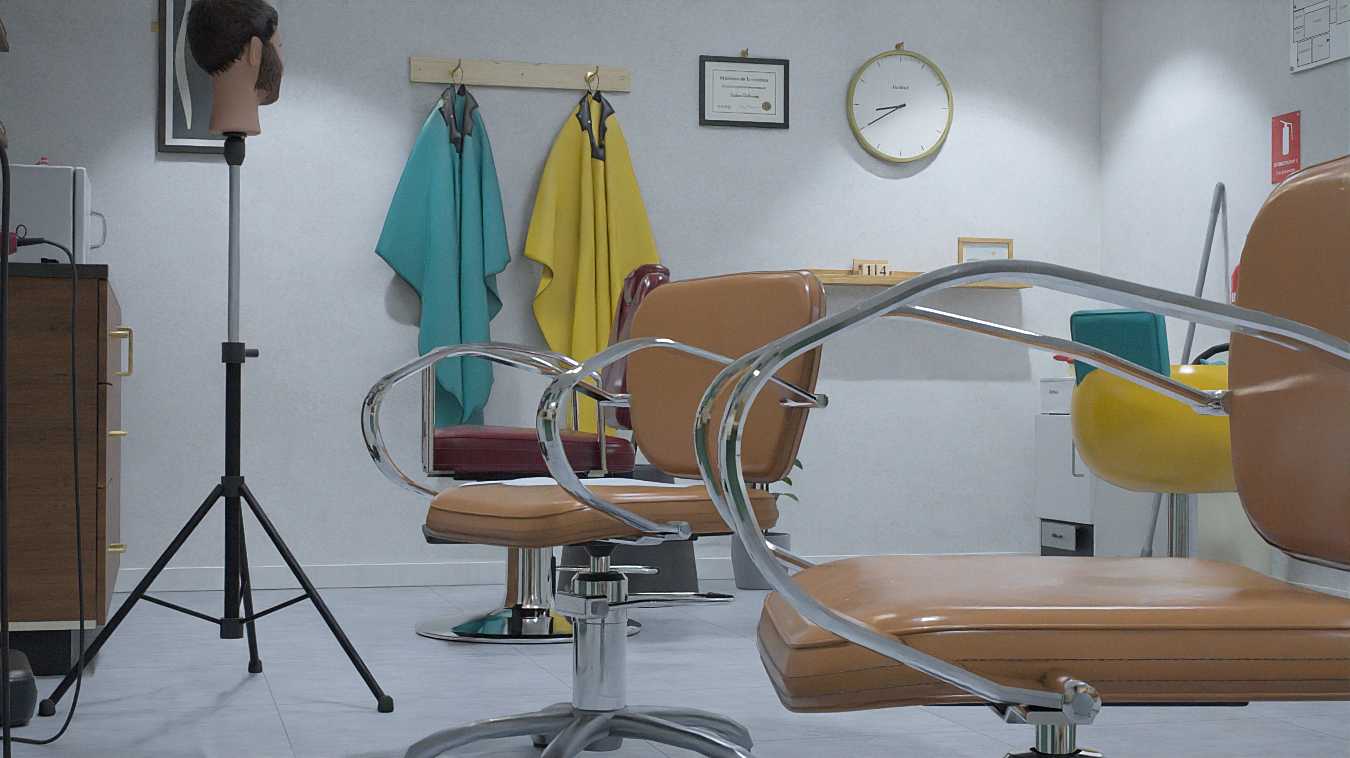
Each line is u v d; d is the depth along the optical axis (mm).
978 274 1181
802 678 1300
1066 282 1184
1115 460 4765
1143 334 4682
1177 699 1261
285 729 3440
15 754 3189
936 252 6559
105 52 5851
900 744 3313
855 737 3380
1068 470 6187
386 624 5048
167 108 5888
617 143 6176
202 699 3779
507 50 6176
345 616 5230
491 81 6141
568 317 6163
